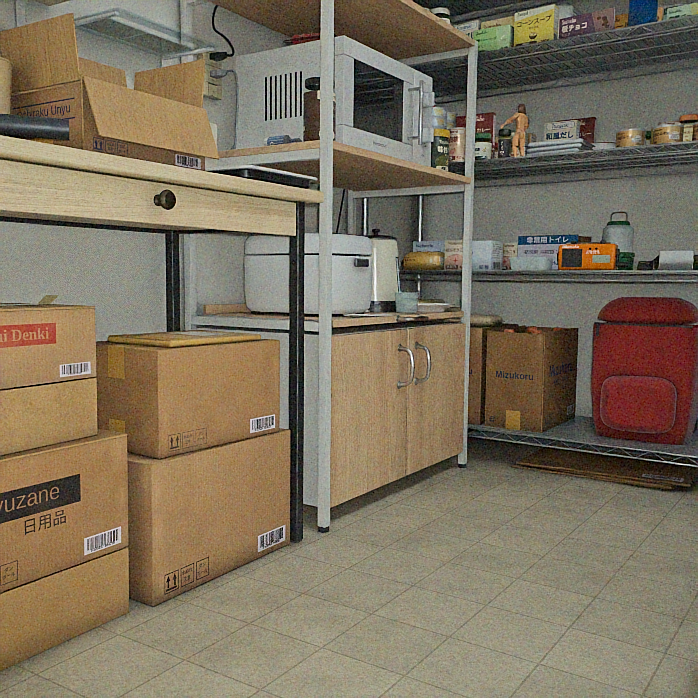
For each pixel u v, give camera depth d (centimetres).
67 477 124.4
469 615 136.9
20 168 111.4
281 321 182.3
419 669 118.0
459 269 252.4
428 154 223.0
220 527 152.4
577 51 235.7
